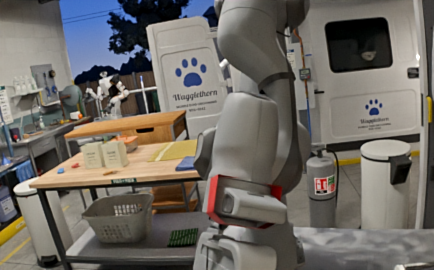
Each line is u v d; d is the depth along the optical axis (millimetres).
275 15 584
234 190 382
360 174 3334
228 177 402
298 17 667
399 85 3480
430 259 690
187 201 2793
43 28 4755
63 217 2582
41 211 2385
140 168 1892
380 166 1948
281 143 523
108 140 5611
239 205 345
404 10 3329
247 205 346
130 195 2386
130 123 2800
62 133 4189
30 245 2842
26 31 4341
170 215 2483
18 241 2942
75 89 5043
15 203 3780
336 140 3765
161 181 1778
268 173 421
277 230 756
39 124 4513
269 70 558
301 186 3323
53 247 2459
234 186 397
